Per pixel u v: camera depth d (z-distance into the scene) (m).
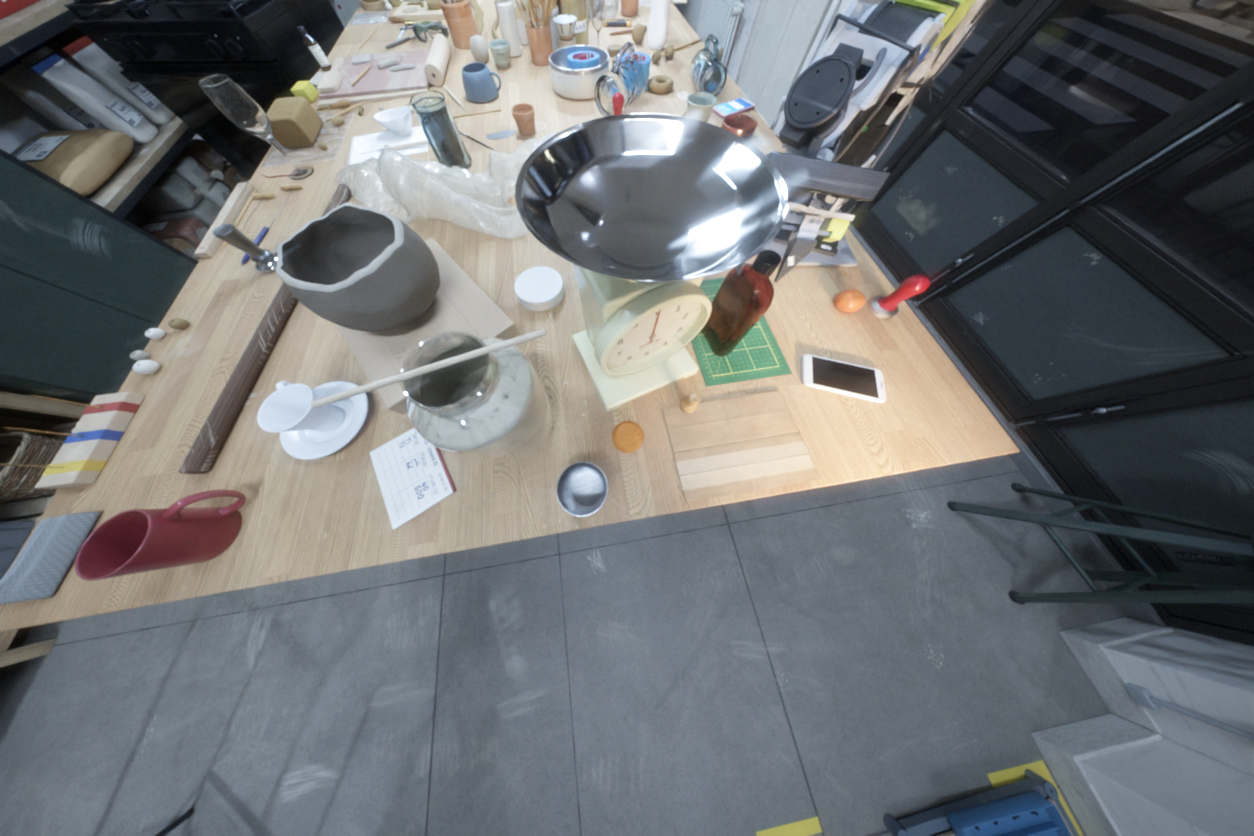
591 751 0.873
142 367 0.530
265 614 1.025
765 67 2.082
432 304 0.493
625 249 0.308
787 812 0.818
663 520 1.141
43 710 0.924
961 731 0.883
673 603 1.027
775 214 0.251
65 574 0.410
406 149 0.872
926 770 0.849
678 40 1.214
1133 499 0.978
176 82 1.234
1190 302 0.829
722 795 0.833
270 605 1.036
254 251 0.624
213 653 0.981
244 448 0.485
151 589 0.401
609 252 0.306
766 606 1.020
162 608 1.036
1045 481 1.142
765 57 2.077
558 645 0.980
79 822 0.823
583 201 0.322
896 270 1.581
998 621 0.996
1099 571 1.009
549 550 1.101
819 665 0.952
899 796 0.828
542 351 0.560
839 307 0.585
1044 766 0.849
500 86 0.980
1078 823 0.803
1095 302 0.993
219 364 0.556
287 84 1.267
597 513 0.437
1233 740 0.718
